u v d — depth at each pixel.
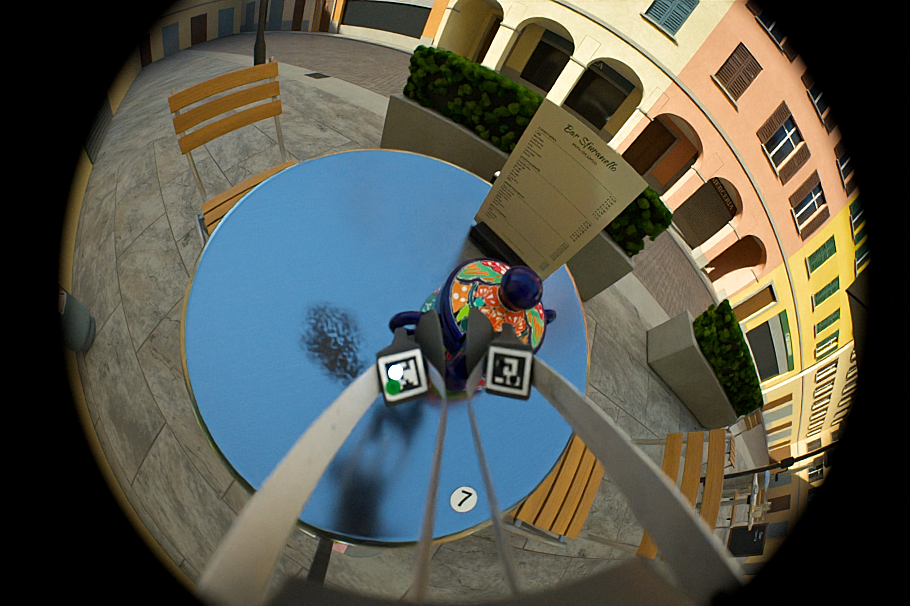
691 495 0.259
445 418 0.062
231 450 0.108
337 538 0.109
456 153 1.307
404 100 1.189
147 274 0.464
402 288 0.264
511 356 0.089
